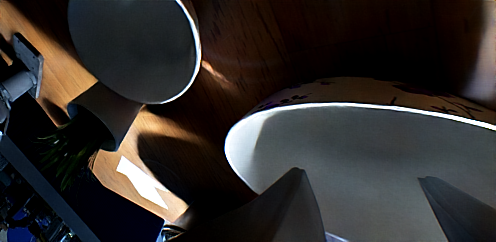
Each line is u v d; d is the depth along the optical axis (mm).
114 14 160
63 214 1646
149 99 141
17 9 290
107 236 1903
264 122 128
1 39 414
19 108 1606
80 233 1708
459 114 55
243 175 124
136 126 268
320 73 108
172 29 140
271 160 128
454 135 82
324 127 114
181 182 279
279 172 126
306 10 97
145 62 164
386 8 81
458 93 82
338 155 117
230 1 115
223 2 117
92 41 164
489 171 76
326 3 91
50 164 190
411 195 95
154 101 137
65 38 252
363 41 91
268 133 130
